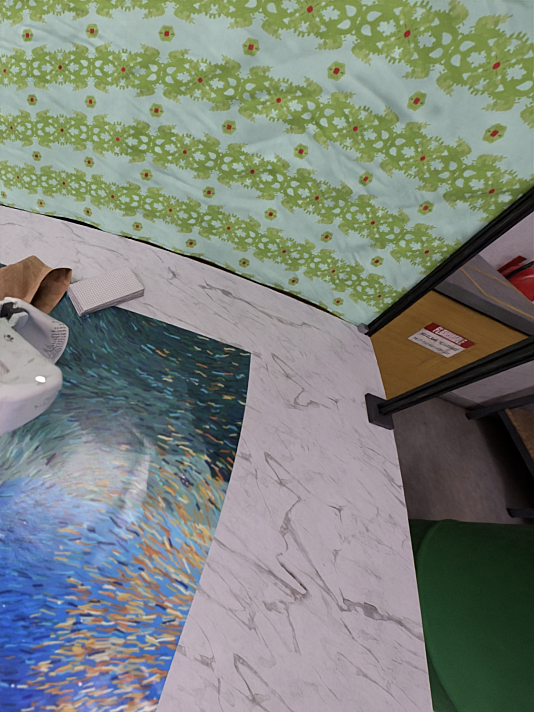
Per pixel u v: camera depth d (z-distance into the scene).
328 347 0.404
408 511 0.592
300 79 0.239
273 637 0.147
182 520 0.251
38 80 0.410
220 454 0.302
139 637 0.165
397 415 0.882
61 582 0.208
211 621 0.169
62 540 0.241
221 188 0.429
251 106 0.303
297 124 0.283
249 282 0.518
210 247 0.534
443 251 0.245
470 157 0.164
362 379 0.352
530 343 0.115
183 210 0.494
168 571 0.212
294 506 0.241
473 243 0.202
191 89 0.327
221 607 0.178
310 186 0.331
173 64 0.309
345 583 0.166
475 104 0.133
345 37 0.174
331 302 0.451
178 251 0.571
